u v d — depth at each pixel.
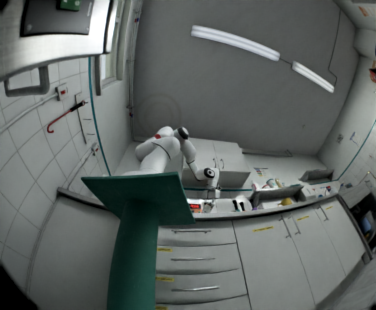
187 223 0.501
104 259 0.352
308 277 0.355
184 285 0.361
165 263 0.435
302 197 1.555
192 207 1.277
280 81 1.842
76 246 0.332
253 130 2.313
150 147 0.648
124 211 0.346
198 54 1.571
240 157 1.720
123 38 1.075
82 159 0.787
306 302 0.218
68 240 0.331
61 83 0.470
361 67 1.464
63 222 0.387
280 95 1.976
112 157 1.362
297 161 2.511
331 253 0.450
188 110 2.003
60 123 0.527
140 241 0.274
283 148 2.650
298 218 0.733
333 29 1.236
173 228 0.597
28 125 0.284
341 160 2.148
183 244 0.535
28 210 0.226
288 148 2.670
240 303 0.295
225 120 2.155
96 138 0.984
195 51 1.546
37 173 0.342
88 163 0.872
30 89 0.117
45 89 0.133
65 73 0.479
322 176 2.082
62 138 0.557
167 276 0.383
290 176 2.045
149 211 0.364
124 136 1.693
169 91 1.813
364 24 0.748
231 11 1.258
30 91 0.118
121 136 1.587
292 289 0.317
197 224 0.644
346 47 1.386
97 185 0.332
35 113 0.322
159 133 0.779
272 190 1.440
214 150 1.738
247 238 0.605
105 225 0.493
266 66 1.706
